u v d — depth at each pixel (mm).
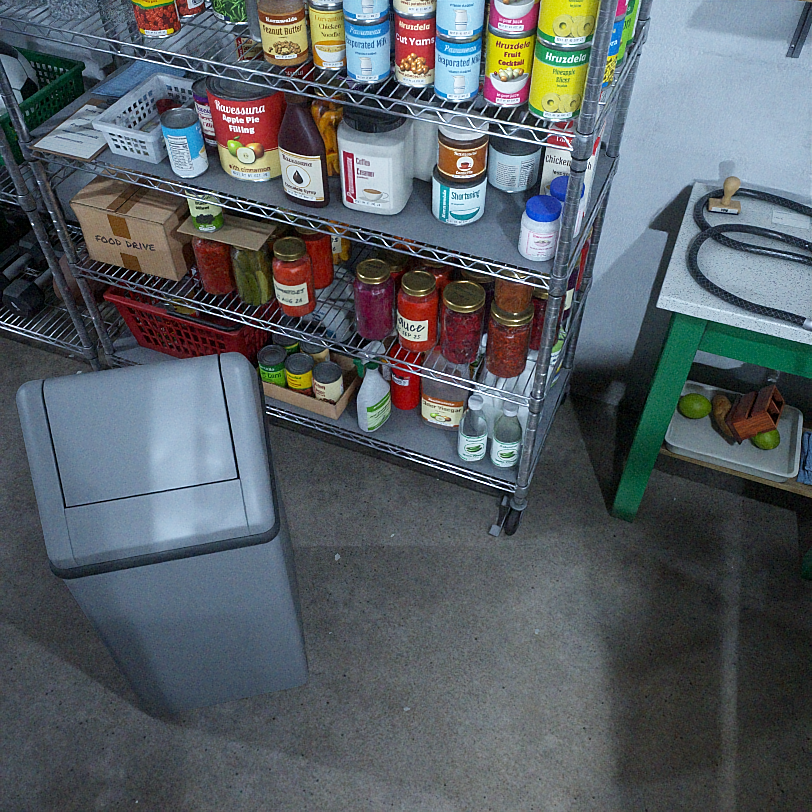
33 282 2301
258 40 1446
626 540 2021
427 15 1253
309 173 1527
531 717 1729
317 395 2045
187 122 1591
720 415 1916
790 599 1914
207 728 1717
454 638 1848
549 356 1599
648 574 1957
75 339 2512
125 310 2123
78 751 1689
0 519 2070
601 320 2129
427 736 1703
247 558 1350
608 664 1807
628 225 1900
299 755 1679
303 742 1696
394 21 1370
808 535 2031
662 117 1693
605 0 1095
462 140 1425
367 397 1946
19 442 2238
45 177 1821
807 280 1514
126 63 1990
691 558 1987
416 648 1832
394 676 1789
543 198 1435
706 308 1469
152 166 1687
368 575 1956
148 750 1688
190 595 1397
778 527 2046
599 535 2031
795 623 1874
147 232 1857
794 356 1529
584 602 1908
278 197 1613
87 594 1328
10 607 1907
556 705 1746
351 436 2047
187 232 1780
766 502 2097
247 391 1265
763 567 1970
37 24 1501
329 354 2159
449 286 1670
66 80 1994
